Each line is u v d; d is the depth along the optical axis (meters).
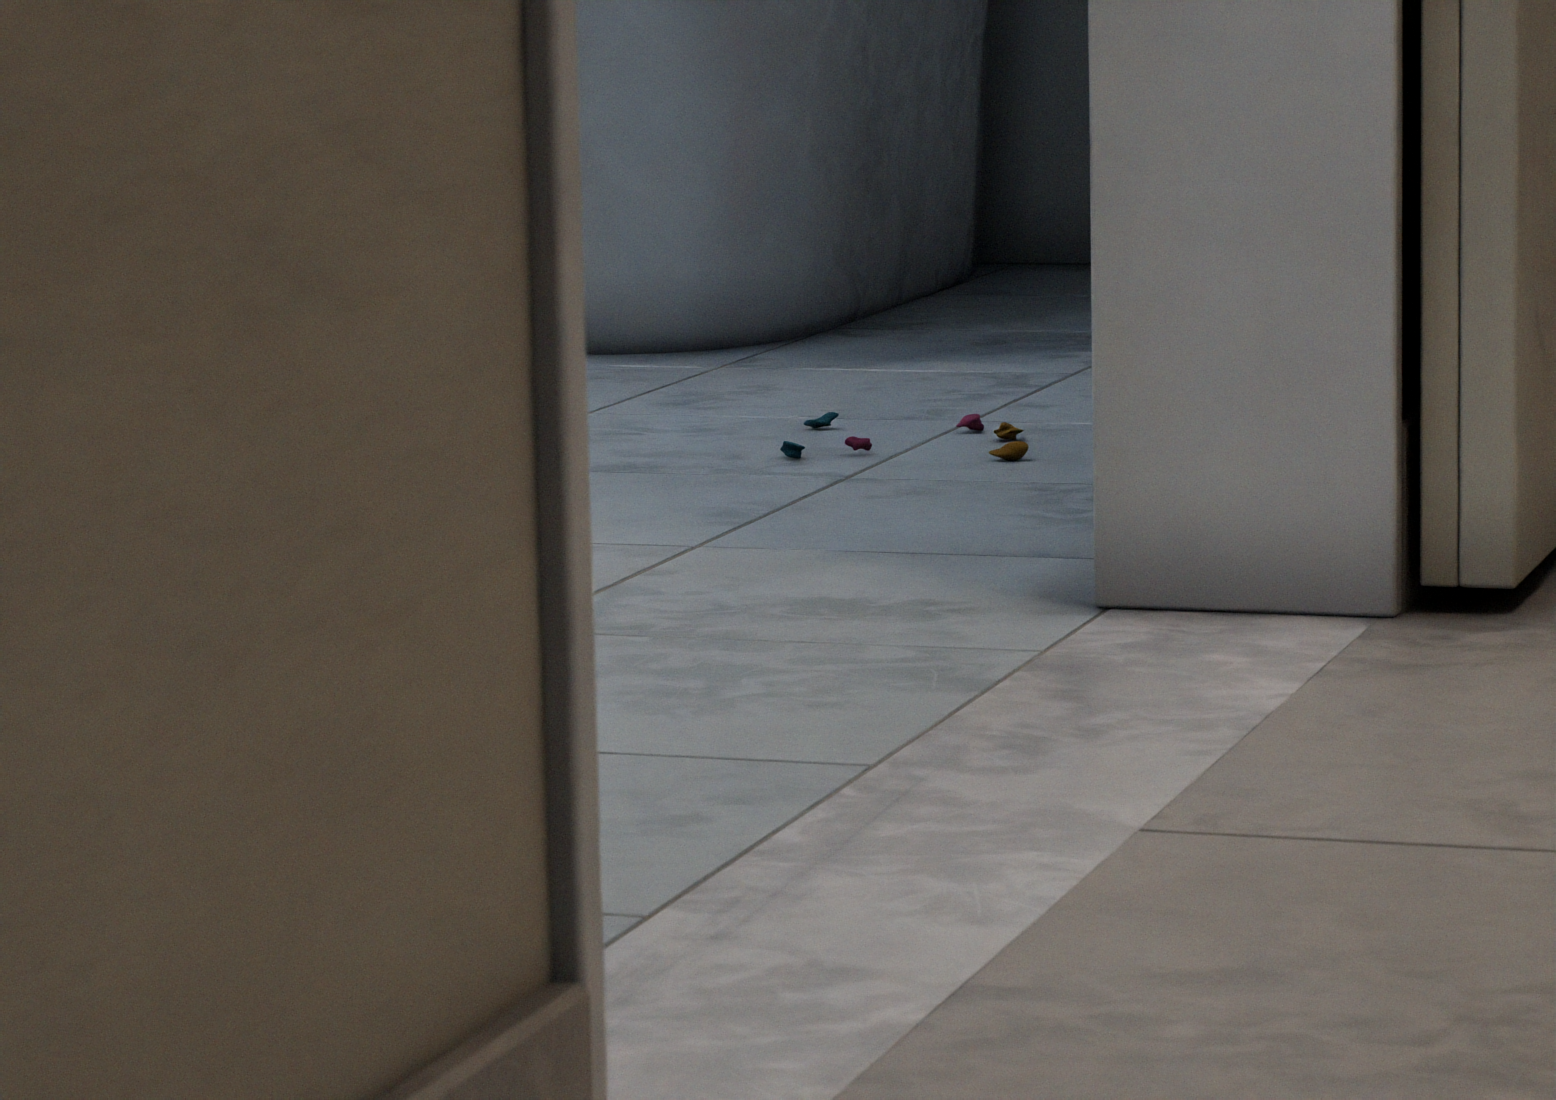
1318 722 1.408
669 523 1.857
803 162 2.532
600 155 2.462
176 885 0.675
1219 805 1.290
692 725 1.425
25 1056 0.631
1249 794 1.304
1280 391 1.592
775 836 1.262
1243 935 1.135
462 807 0.782
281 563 0.708
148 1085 0.669
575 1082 0.820
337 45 0.722
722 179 2.483
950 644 1.560
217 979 0.690
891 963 1.115
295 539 0.712
